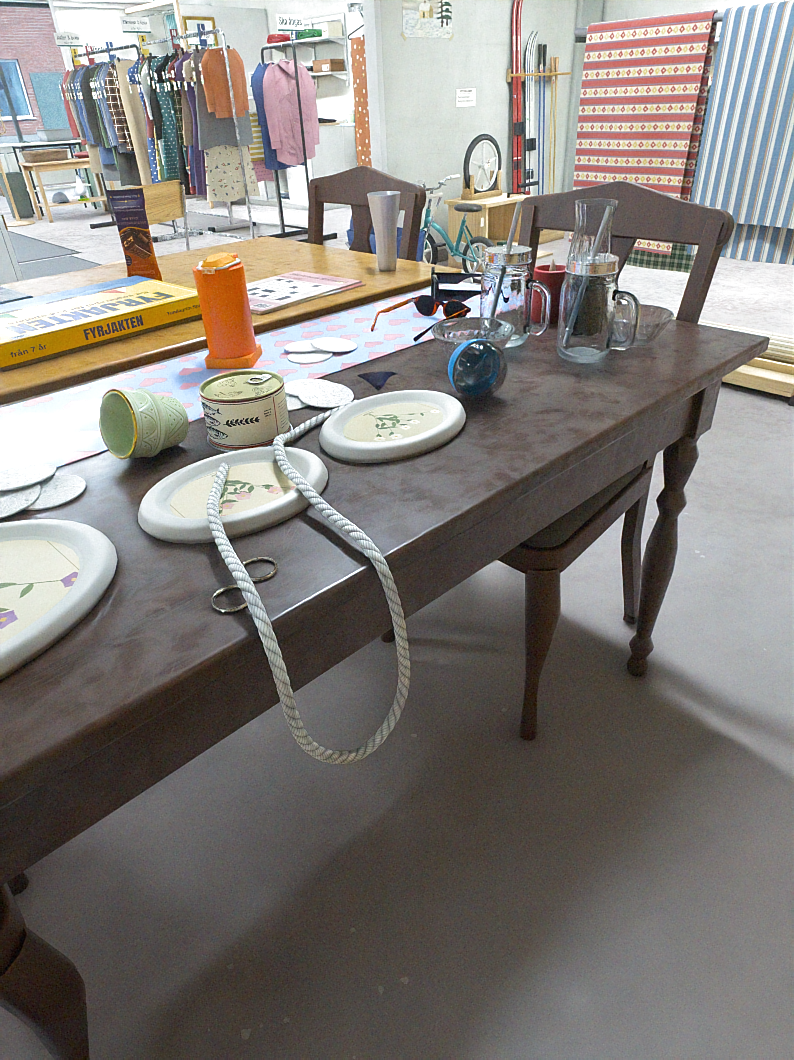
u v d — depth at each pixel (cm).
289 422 85.7
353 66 467.2
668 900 108.3
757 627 161.3
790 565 181.3
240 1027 95.8
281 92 560.7
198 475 74.1
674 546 130.0
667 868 112.7
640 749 133.1
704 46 246.4
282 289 143.1
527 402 90.6
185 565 61.6
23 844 52.4
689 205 117.1
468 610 170.9
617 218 126.6
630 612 162.4
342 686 150.6
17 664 50.6
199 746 61.7
